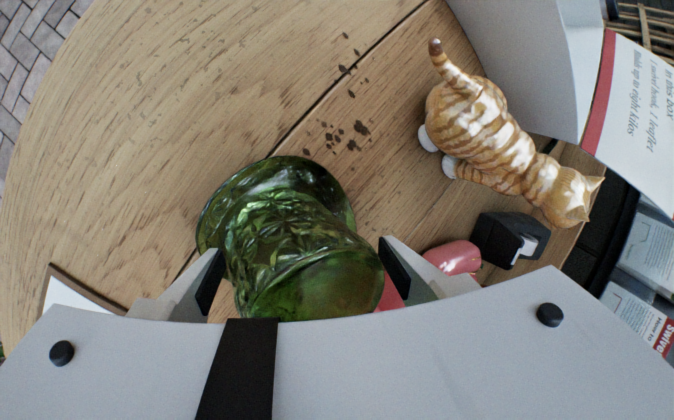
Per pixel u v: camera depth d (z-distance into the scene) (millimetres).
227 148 121
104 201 100
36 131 66
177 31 86
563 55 95
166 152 108
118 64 79
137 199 109
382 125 154
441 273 71
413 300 76
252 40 103
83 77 72
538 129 176
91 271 107
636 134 104
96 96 80
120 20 70
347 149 150
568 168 100
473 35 145
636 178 102
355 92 137
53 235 88
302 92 125
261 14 99
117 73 81
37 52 390
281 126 128
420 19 132
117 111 88
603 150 127
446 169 184
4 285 69
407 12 127
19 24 269
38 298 89
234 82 109
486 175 147
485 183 152
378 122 152
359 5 115
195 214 127
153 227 118
